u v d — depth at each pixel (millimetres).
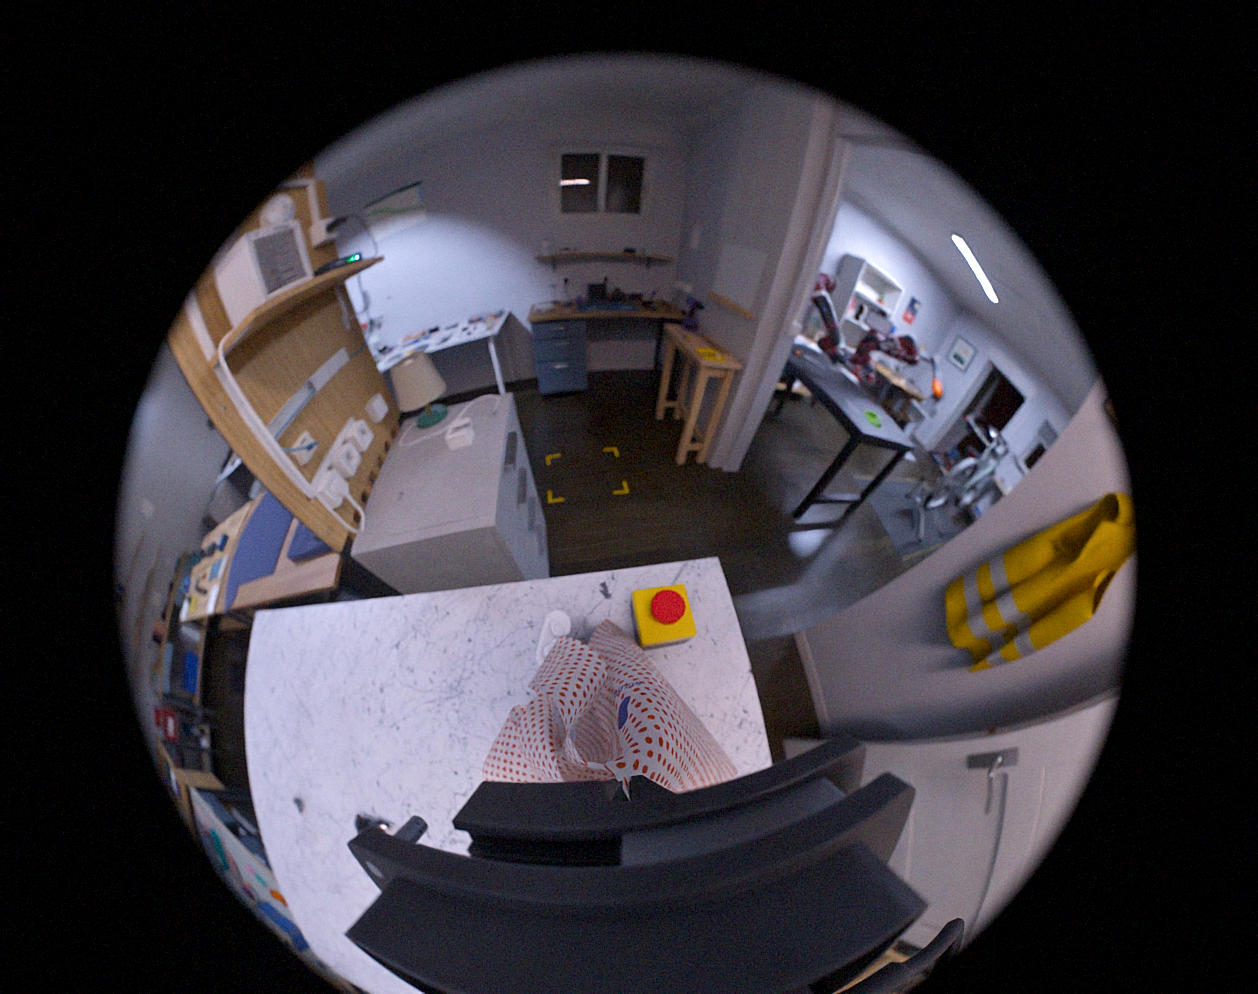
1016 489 223
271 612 316
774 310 862
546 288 1598
